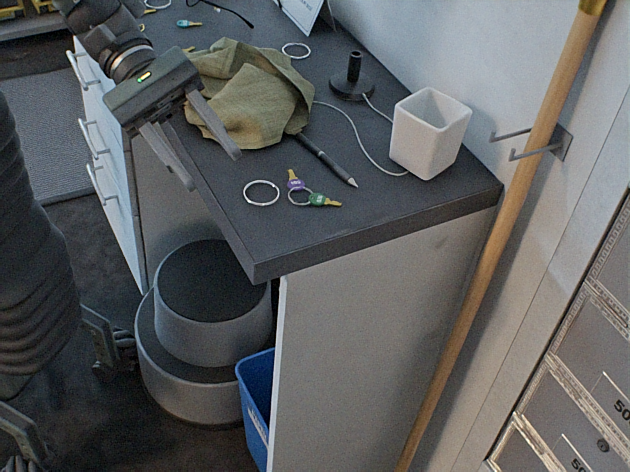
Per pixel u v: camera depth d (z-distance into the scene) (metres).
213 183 0.947
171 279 1.662
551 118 0.839
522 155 0.845
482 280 1.041
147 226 1.766
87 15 0.852
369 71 1.169
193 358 1.669
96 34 0.777
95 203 2.327
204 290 1.647
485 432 1.231
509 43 0.904
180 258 1.709
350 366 1.146
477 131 1.017
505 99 0.943
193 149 0.993
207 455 1.748
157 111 0.852
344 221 0.917
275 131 1.007
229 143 0.823
